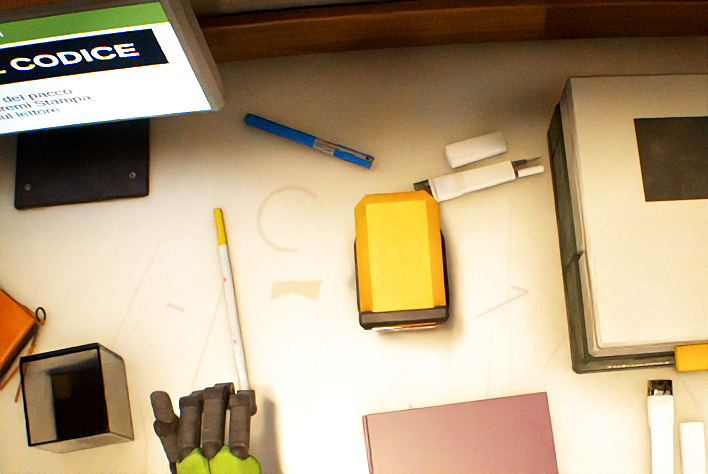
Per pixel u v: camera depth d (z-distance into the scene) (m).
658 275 0.789
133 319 0.895
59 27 0.669
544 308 0.914
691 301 0.787
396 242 0.751
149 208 0.915
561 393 0.901
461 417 0.869
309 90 0.943
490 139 0.926
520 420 0.870
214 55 0.928
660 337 0.780
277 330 0.899
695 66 0.966
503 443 0.866
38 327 0.890
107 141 0.917
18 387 0.875
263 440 0.881
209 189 0.921
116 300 0.898
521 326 0.910
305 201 0.922
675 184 0.804
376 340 0.902
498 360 0.903
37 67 0.723
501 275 0.918
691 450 0.882
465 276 0.916
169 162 0.924
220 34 0.888
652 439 0.886
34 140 0.914
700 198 0.802
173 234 0.911
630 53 0.965
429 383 0.897
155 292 0.901
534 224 0.928
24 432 0.872
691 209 0.801
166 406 0.756
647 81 0.820
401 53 0.954
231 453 0.738
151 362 0.889
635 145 0.809
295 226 0.918
